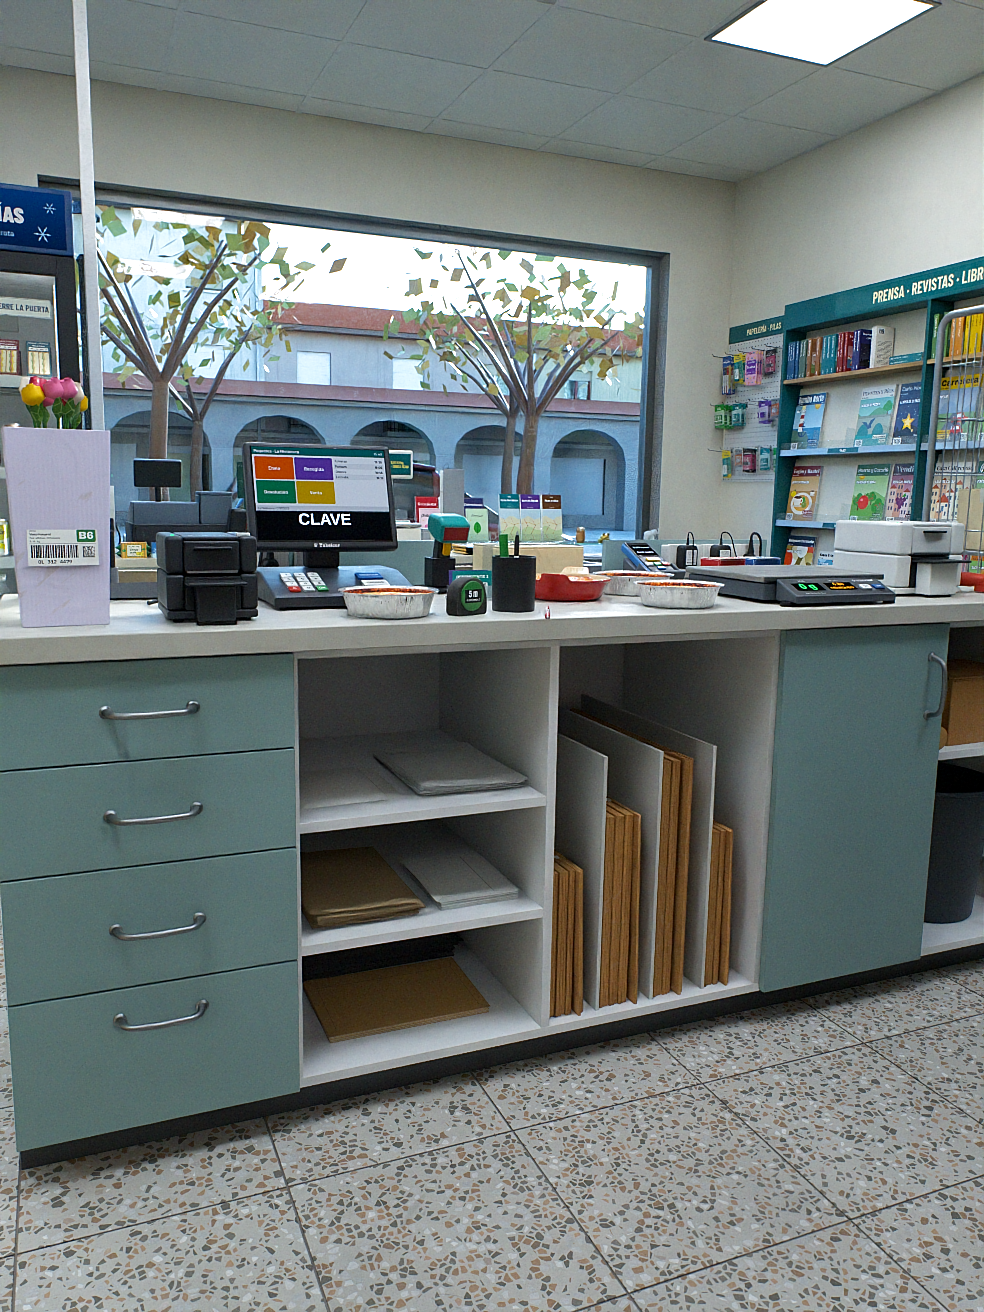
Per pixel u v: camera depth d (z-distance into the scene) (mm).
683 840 2048
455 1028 1952
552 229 5154
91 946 1584
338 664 2297
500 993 2092
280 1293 1427
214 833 1632
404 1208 1600
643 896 2077
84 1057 1606
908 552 2276
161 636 1534
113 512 3525
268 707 1635
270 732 1642
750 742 2123
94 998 1598
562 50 3907
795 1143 1777
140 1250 1503
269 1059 1729
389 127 4764
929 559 2296
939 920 2466
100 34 3834
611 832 1988
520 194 5061
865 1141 1786
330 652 1681
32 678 1491
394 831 2346
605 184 5228
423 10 3601
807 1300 1430
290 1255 1498
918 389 4371
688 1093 1921
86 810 1550
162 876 1610
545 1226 1566
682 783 2042
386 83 4251
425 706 2395
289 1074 1747
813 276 5004
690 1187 1660
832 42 3786
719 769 2229
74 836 1549
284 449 2018
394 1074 1917
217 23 3728
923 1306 1423
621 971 2043
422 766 2003
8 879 1521
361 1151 1737
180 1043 1663
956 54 3886
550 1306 1412
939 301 4180
